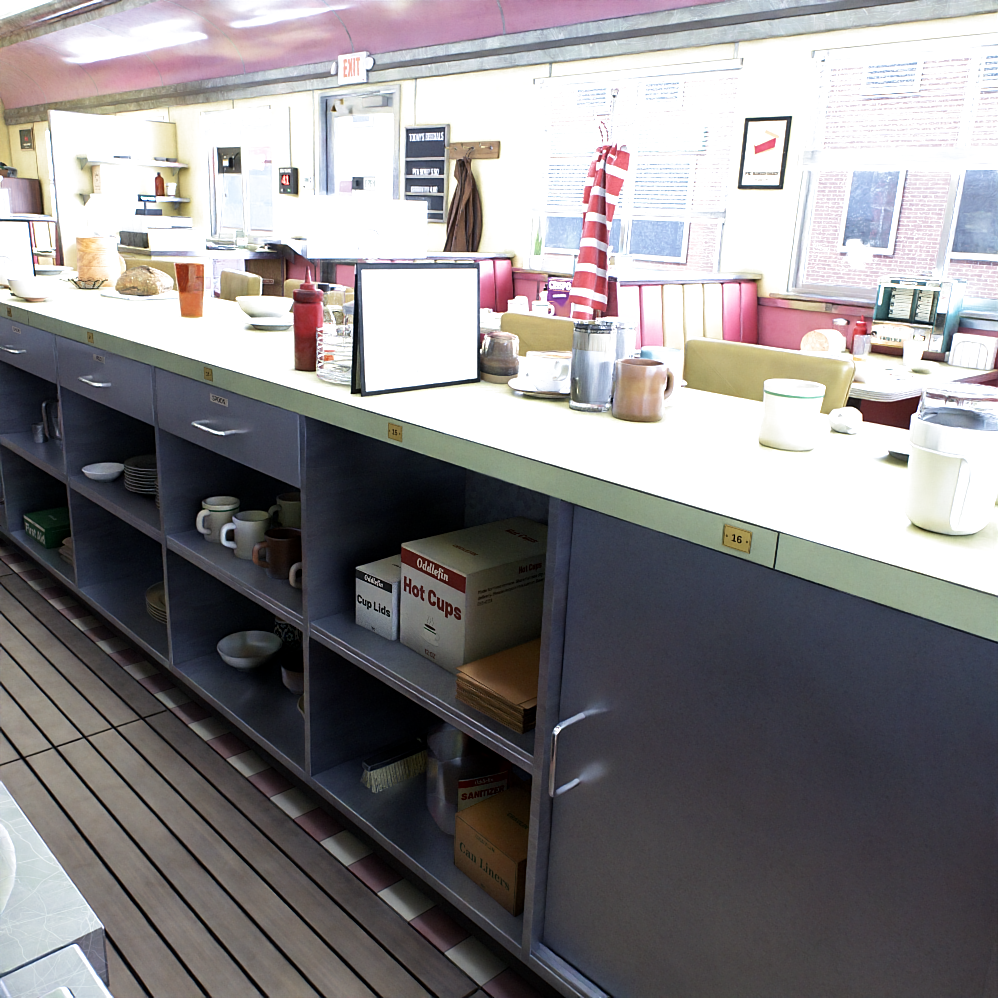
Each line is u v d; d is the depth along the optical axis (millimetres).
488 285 5619
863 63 4111
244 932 1687
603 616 1294
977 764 948
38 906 489
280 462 1816
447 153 5988
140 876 1815
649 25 4722
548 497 1868
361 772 1966
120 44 8477
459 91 5837
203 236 7050
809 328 4403
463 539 1751
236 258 7284
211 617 2432
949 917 997
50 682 2525
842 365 2063
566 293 4874
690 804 1235
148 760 2196
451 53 5783
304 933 1691
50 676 2557
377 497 1887
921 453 1028
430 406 1605
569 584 1332
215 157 8364
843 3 3996
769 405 1405
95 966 481
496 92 5610
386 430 1524
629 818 1322
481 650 1652
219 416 1970
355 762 2001
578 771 1383
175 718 2377
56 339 2608
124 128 8296
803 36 4192
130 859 1861
